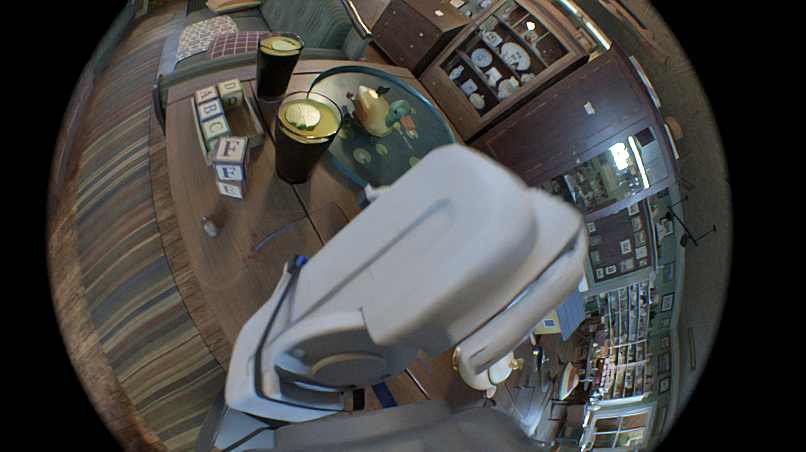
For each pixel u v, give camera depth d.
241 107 0.286
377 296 0.066
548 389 0.553
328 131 0.235
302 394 0.075
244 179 0.228
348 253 0.093
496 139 1.584
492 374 0.275
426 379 0.321
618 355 2.437
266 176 0.290
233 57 0.380
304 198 0.315
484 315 0.054
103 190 0.359
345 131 0.395
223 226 0.236
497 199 0.059
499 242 0.051
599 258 2.948
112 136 0.385
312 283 0.097
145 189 0.579
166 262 0.601
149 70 0.544
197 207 0.219
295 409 0.072
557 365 0.638
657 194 1.550
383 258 0.080
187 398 0.433
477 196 0.065
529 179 1.515
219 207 0.239
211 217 0.229
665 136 0.419
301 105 0.224
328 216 0.328
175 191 0.201
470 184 0.071
